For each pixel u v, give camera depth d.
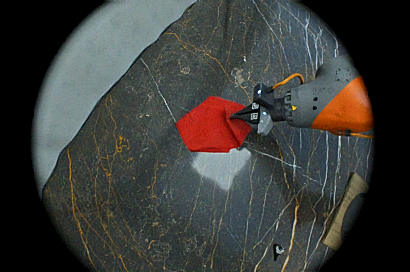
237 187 0.503
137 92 0.578
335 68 0.257
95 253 0.461
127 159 0.527
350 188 0.480
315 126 0.306
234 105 0.545
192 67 0.596
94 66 0.466
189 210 0.491
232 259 0.457
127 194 0.503
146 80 0.588
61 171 0.520
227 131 0.537
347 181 0.498
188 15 0.658
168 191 0.504
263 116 0.385
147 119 0.555
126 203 0.497
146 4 0.476
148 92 0.577
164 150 0.531
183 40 0.625
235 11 0.661
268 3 0.677
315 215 0.478
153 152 0.530
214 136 0.533
